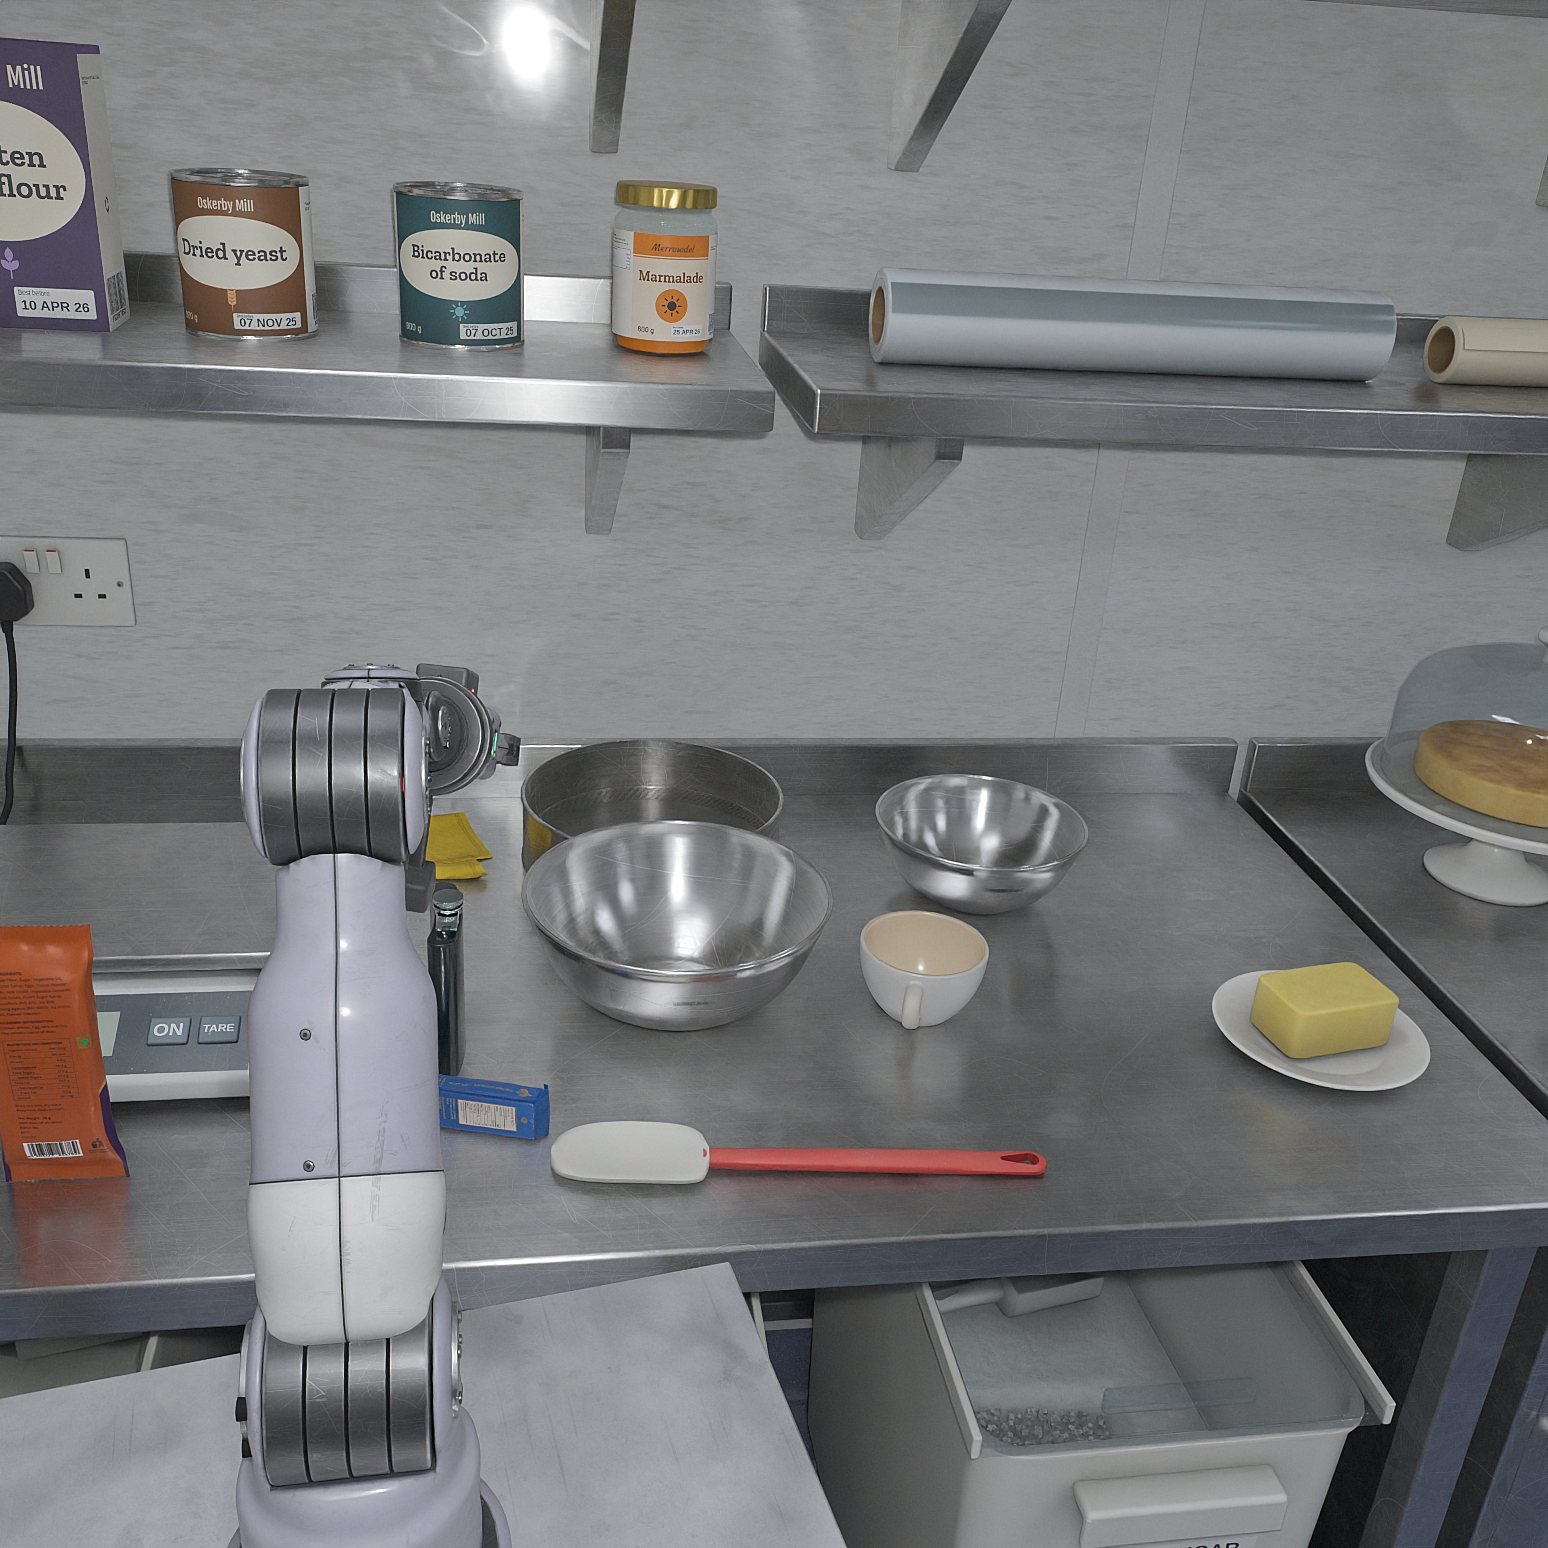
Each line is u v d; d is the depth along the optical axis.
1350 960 1.372
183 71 1.267
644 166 1.350
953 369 1.278
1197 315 1.278
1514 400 1.310
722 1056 1.174
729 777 1.542
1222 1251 1.050
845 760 1.604
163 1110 1.073
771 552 1.519
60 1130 0.968
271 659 1.489
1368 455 1.573
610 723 1.572
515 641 1.518
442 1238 0.574
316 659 1.496
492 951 1.292
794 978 1.283
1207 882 1.492
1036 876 1.336
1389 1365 1.426
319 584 1.465
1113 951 1.359
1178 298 1.278
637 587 1.514
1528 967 1.382
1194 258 1.459
